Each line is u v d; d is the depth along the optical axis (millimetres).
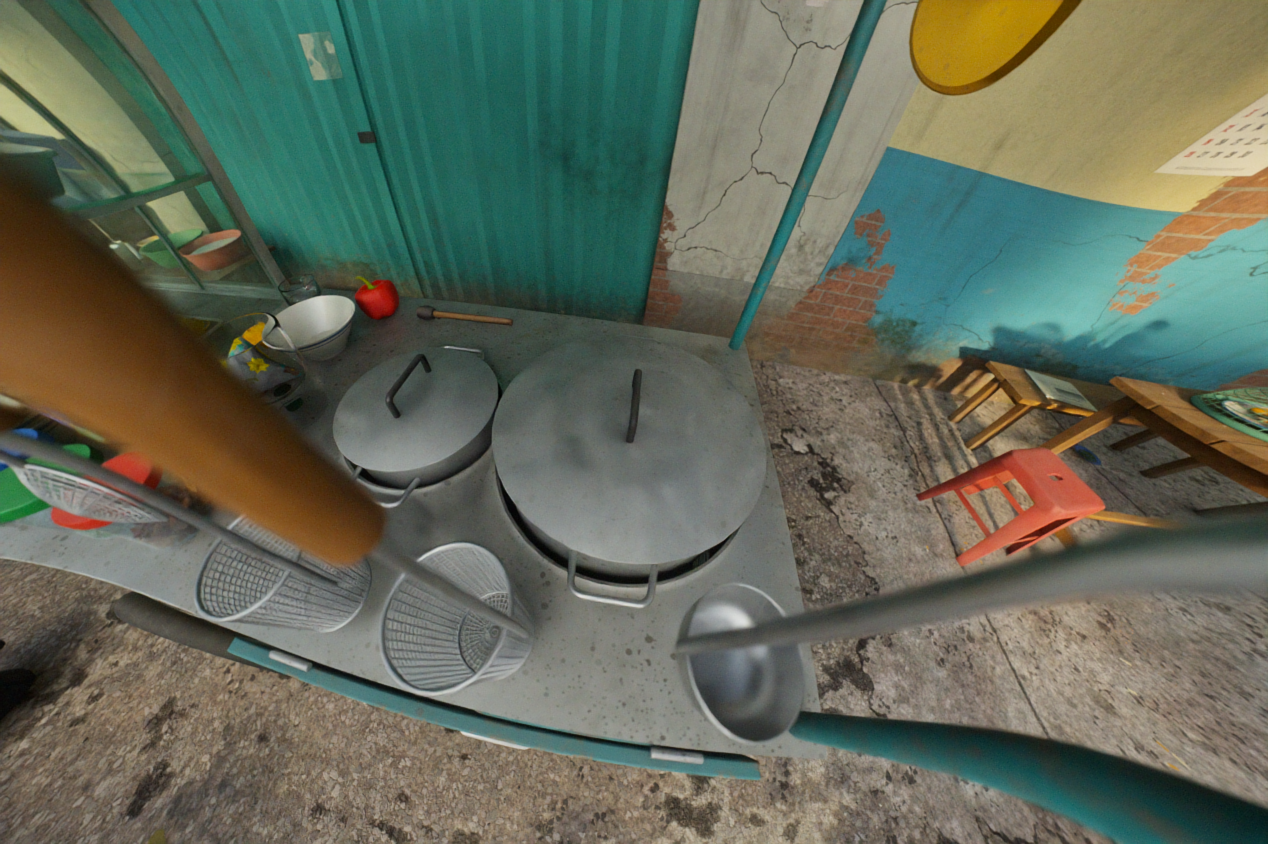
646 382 464
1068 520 1045
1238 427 836
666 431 408
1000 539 1089
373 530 85
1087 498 958
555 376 469
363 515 82
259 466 56
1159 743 854
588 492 354
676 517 344
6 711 725
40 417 370
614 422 411
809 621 96
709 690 191
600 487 357
